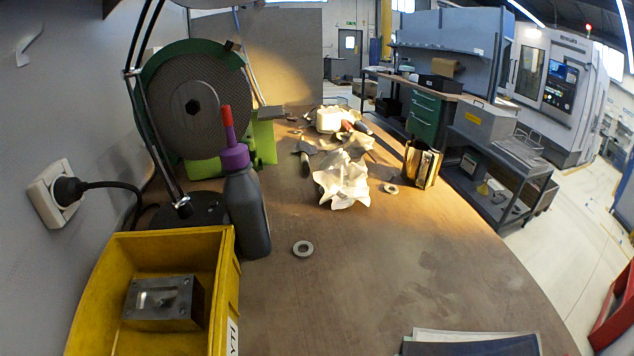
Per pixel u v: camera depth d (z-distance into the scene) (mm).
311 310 238
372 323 220
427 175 420
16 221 83
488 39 1387
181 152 352
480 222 342
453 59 1949
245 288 262
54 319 104
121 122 348
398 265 287
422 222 355
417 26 2453
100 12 191
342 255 308
